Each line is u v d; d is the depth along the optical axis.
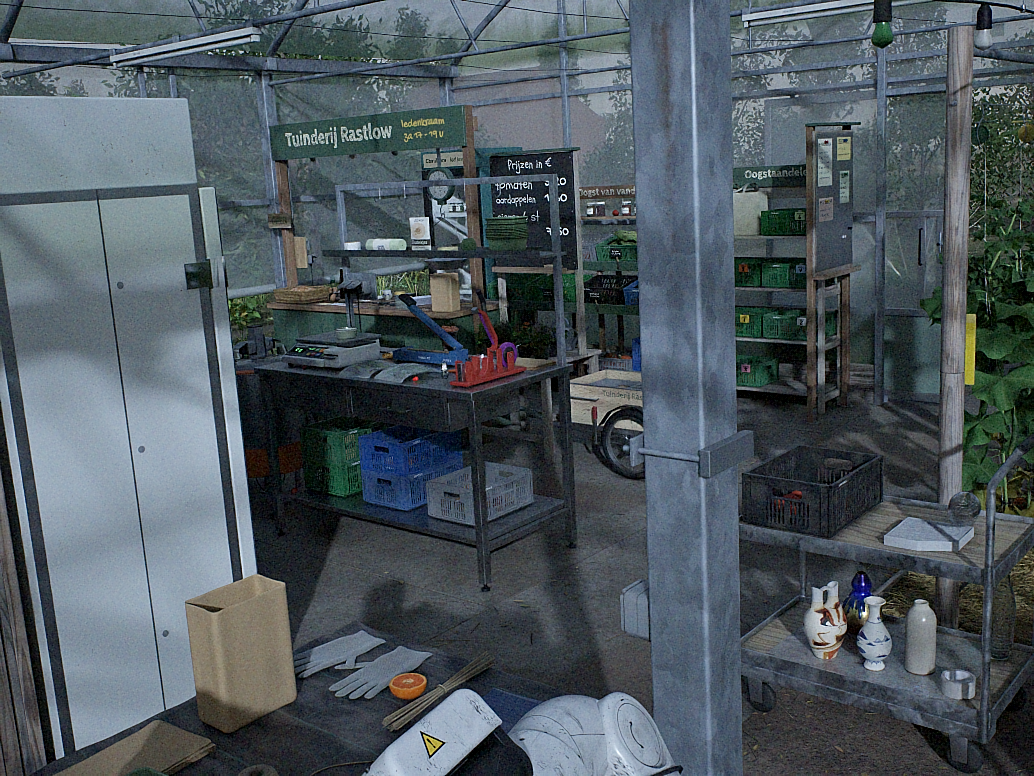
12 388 2.961
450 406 4.585
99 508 3.191
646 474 1.542
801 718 3.445
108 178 3.146
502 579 4.764
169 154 3.292
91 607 3.198
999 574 2.944
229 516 3.548
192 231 3.352
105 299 3.150
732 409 1.527
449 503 4.870
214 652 1.958
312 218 14.895
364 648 2.302
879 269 7.415
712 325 1.463
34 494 3.034
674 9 1.375
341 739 1.946
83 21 6.802
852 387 7.711
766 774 3.147
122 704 3.304
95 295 3.125
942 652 3.407
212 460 3.480
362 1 4.542
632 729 1.056
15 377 2.964
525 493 5.034
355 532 5.508
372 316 7.313
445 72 9.483
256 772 1.733
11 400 2.961
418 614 4.437
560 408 4.976
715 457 1.466
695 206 1.411
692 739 1.579
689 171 1.405
